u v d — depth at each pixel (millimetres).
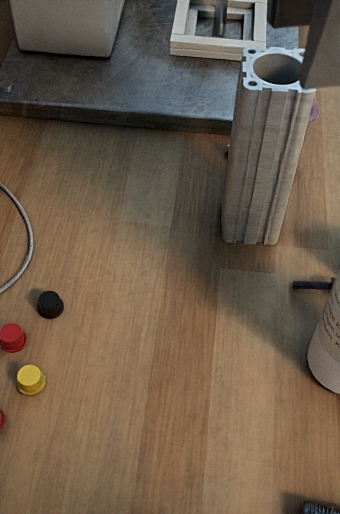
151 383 433
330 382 422
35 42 606
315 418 421
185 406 424
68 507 383
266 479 396
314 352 425
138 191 538
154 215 523
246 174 445
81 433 411
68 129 582
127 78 597
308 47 152
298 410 424
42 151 565
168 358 445
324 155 569
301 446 409
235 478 396
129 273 488
